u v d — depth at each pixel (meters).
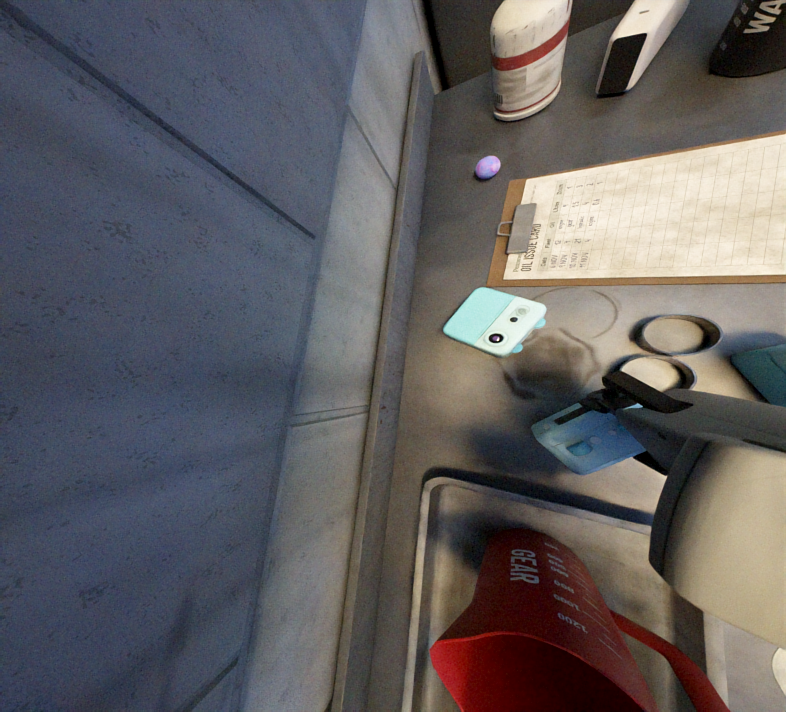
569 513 0.278
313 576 0.274
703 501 0.076
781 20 0.263
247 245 0.192
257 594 0.216
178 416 0.156
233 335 0.185
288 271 0.227
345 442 0.318
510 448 0.343
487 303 0.341
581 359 0.327
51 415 0.113
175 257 0.152
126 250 0.133
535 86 0.378
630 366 0.306
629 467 0.289
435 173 0.482
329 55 0.264
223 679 0.189
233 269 0.183
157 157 0.142
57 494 0.115
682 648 0.240
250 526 0.203
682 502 0.081
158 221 0.144
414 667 0.312
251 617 0.212
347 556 0.332
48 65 0.109
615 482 0.292
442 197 0.465
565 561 0.260
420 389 0.413
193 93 0.157
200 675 0.174
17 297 0.104
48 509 0.113
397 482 0.400
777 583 0.067
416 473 0.390
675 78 0.343
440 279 0.435
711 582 0.073
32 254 0.107
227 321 0.181
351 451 0.331
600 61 0.390
